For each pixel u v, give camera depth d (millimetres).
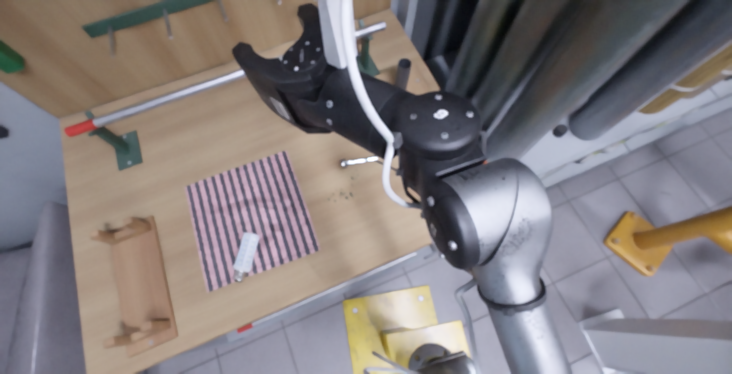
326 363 1447
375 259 758
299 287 739
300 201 809
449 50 1318
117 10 726
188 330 712
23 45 713
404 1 1007
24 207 1199
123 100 926
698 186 1703
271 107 395
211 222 795
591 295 1526
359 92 199
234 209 806
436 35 1204
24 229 1312
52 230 951
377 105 287
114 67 839
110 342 628
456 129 252
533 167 1133
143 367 688
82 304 735
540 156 1147
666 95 1100
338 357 1454
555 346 228
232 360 1458
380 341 1463
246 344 1481
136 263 753
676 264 1568
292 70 318
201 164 851
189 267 759
